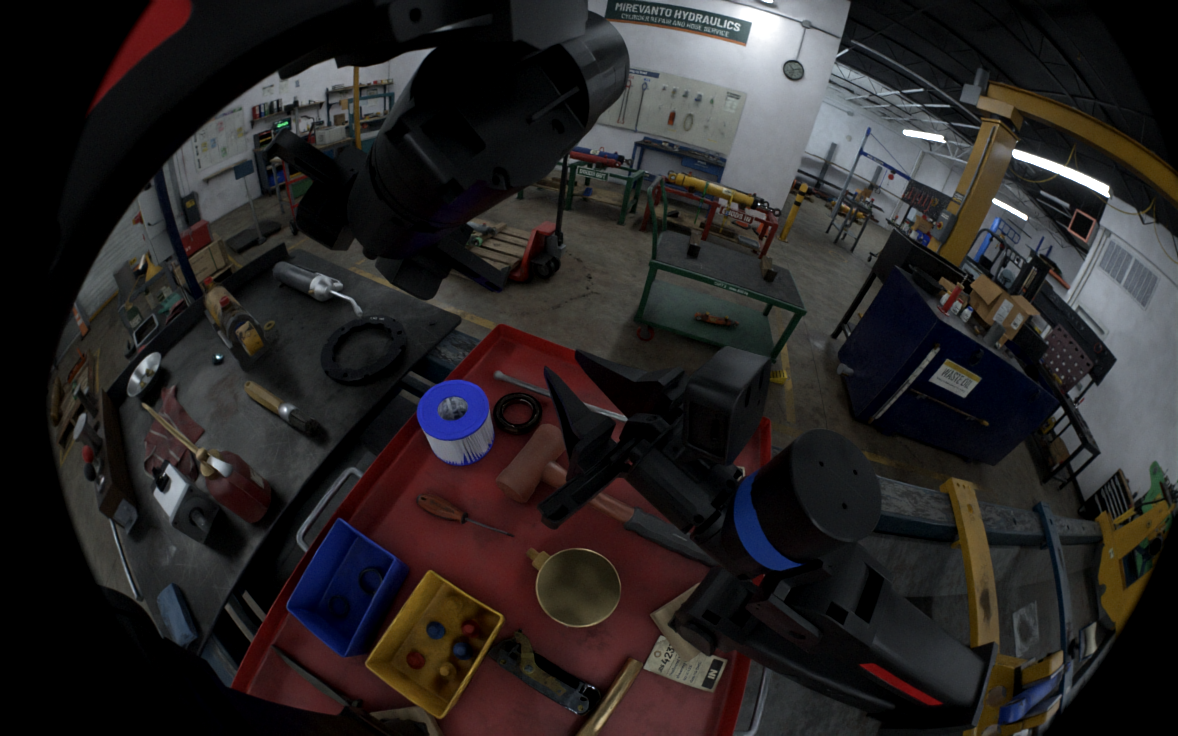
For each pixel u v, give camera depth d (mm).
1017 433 1459
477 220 2999
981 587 297
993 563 423
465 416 421
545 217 3649
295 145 97
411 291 176
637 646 297
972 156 1754
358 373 487
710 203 3398
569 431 234
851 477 130
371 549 305
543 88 97
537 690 230
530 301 2392
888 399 1770
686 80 3968
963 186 1931
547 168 101
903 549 487
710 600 240
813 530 112
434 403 424
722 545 165
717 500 183
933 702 70
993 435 1573
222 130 2043
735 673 267
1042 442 1869
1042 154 2492
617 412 578
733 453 149
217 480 196
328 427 407
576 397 222
